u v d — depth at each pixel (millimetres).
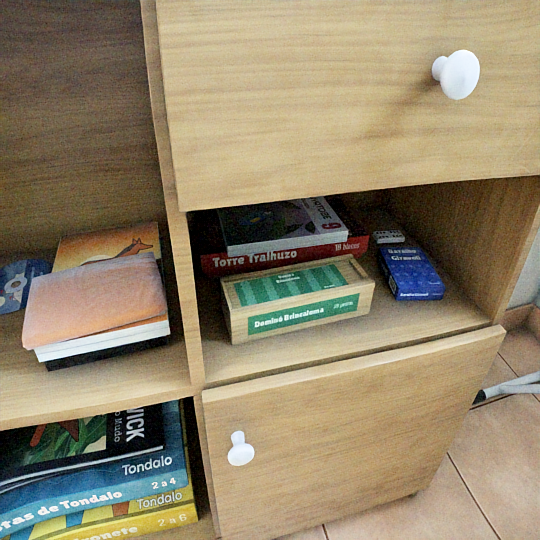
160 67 230
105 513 565
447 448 594
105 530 557
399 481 612
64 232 582
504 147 305
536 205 380
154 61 227
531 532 670
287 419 431
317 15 219
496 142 300
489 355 474
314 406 431
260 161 259
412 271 513
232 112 238
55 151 517
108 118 513
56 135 506
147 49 222
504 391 865
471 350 455
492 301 462
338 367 415
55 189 544
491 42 253
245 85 231
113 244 510
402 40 239
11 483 480
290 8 214
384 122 267
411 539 654
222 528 541
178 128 235
